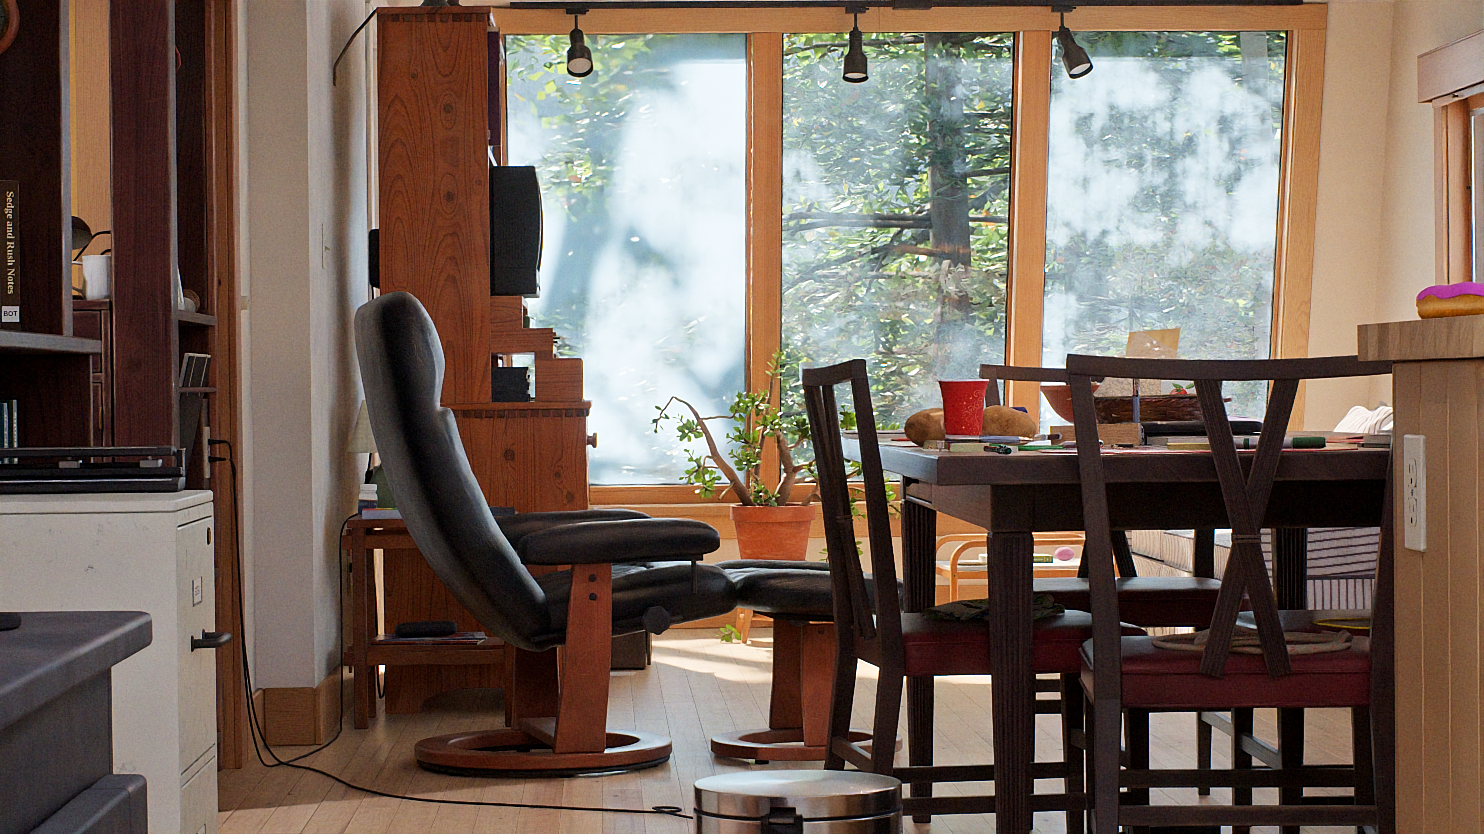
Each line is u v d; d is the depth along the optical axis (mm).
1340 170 10926
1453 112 10091
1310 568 8400
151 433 6348
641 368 11112
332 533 8165
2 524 3919
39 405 5523
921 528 6120
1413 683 3153
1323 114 10863
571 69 10496
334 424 8266
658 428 11182
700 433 10702
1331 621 5132
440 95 8318
